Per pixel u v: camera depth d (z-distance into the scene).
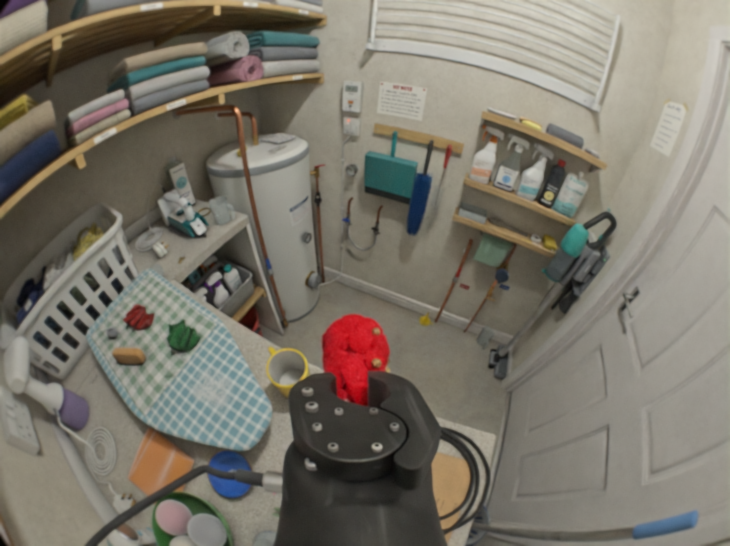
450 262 1.412
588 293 0.853
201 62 0.449
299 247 1.285
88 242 0.425
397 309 1.789
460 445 0.429
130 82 0.295
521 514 0.625
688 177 0.326
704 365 0.222
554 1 0.379
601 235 0.749
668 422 0.272
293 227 1.174
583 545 0.238
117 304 0.458
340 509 0.057
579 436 0.612
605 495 0.337
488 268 1.328
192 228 0.776
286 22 0.764
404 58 0.804
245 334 0.567
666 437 0.254
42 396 0.170
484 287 1.423
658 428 0.297
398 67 0.840
